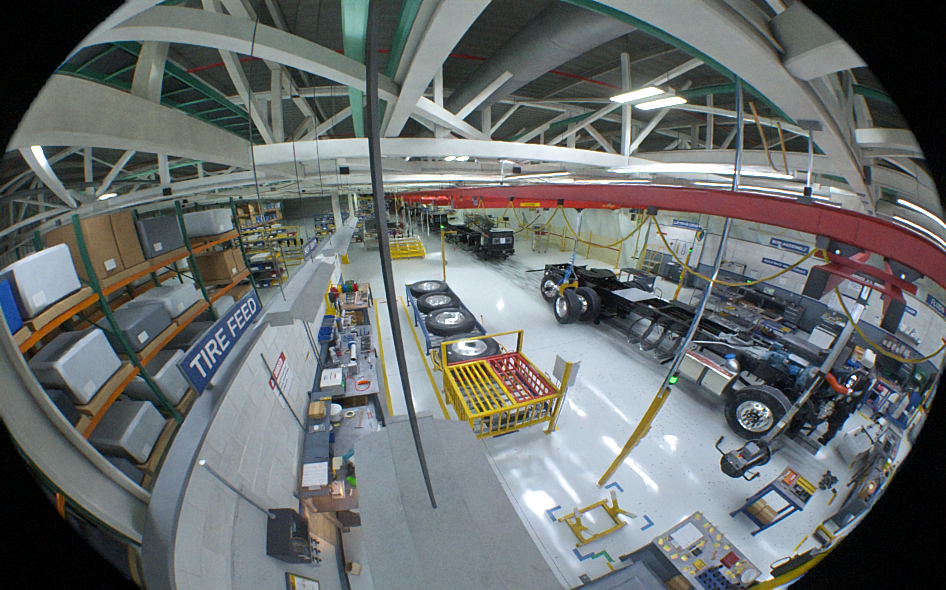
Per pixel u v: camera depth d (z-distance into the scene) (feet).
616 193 6.585
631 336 21.080
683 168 8.719
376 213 0.610
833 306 16.040
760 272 23.456
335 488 6.949
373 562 1.115
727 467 7.167
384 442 1.988
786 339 10.129
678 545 4.430
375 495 1.581
